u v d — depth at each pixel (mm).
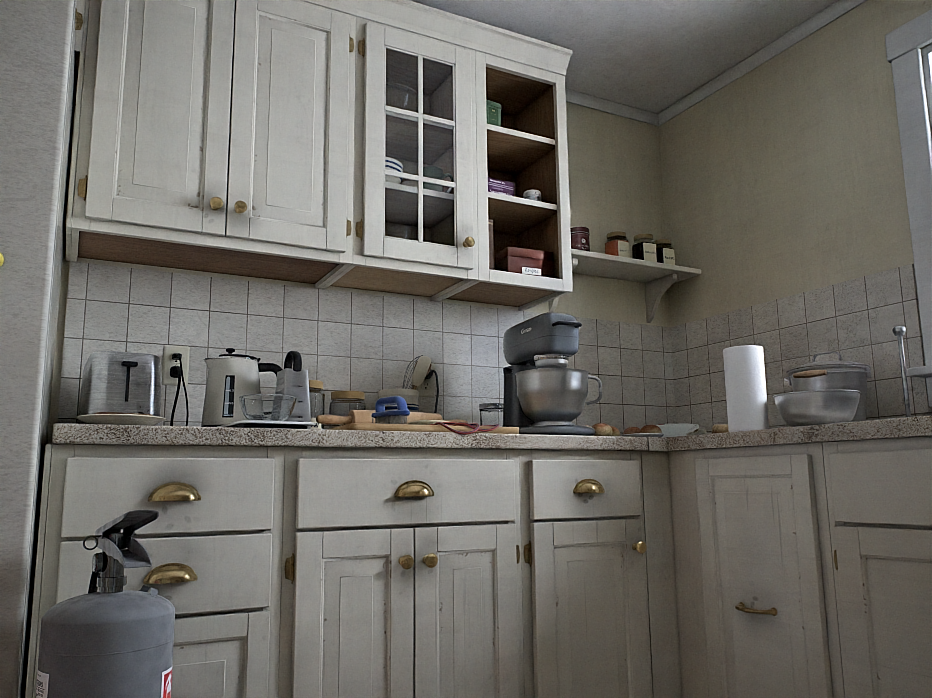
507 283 2338
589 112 3017
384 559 1707
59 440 1428
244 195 1975
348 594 1650
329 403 2329
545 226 2591
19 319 1302
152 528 1489
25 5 1384
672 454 2141
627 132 3097
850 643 1602
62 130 1385
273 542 1612
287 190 2034
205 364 2177
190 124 1942
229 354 1973
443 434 1800
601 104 3035
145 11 1931
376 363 2421
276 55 2079
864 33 2361
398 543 1719
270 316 2286
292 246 2036
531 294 2535
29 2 1388
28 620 1495
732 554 1901
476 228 2316
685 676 2041
